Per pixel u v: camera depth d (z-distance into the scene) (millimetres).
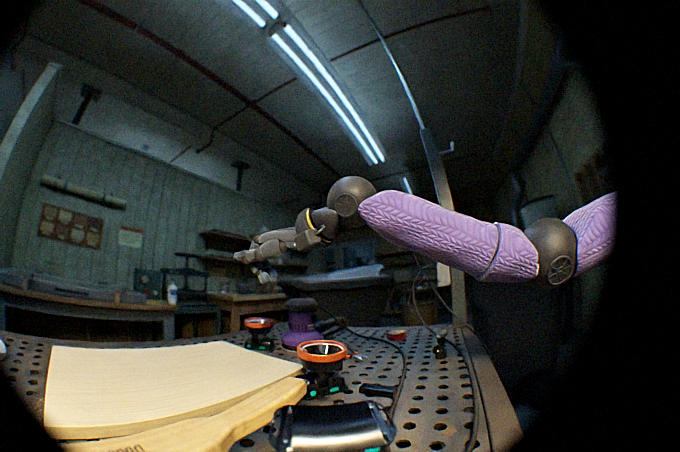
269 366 395
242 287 2718
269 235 354
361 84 2346
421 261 5222
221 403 237
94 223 1668
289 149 3756
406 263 5460
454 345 387
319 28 1680
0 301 491
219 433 113
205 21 1539
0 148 590
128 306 1182
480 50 1506
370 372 365
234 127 3145
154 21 1414
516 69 1502
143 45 1638
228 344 542
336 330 788
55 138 1384
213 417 135
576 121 805
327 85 1863
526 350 645
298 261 4344
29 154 1014
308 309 595
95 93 1744
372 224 260
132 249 1967
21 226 1047
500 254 174
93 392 164
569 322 979
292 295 1803
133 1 1144
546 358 513
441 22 1368
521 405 528
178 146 3510
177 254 2065
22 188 1037
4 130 1910
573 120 845
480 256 191
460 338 434
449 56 1724
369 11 1446
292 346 560
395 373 337
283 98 2620
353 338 649
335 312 1472
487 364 247
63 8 859
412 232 234
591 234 93
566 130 1003
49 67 830
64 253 1372
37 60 1045
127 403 173
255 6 1126
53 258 1271
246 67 2133
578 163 925
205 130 2992
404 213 238
